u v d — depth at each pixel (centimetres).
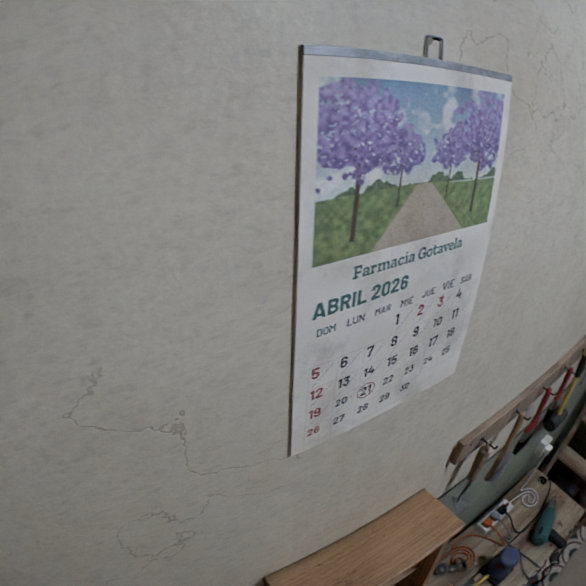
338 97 31.4
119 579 45.7
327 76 30.1
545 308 75.1
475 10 34.3
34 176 23.1
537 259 63.2
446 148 39.9
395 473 69.6
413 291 46.9
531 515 135.5
